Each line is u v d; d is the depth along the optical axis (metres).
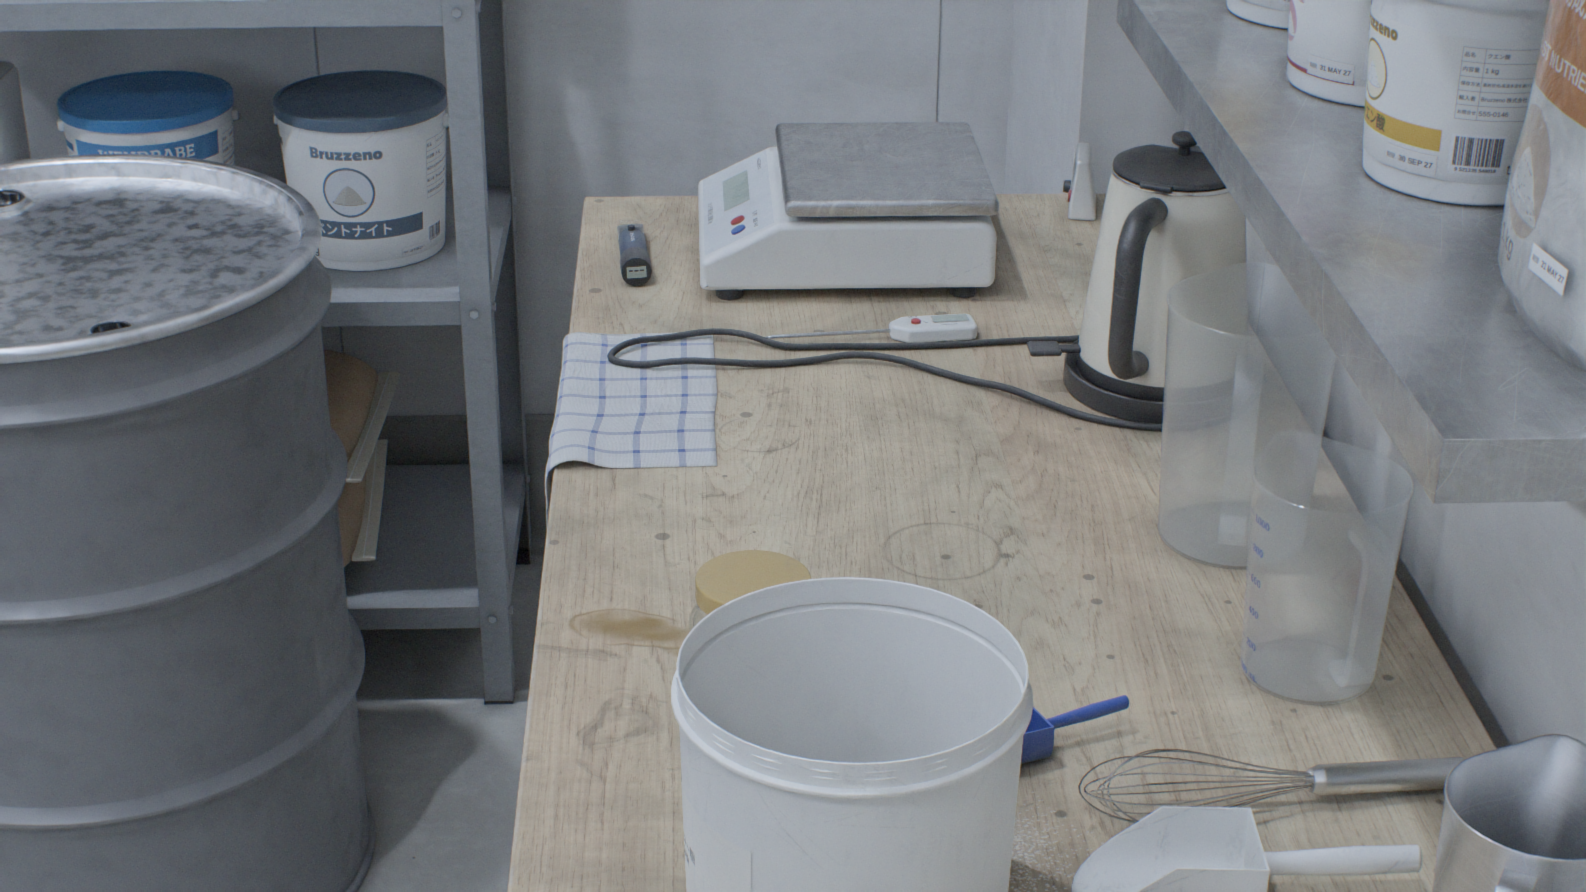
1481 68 1.230
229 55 3.291
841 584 1.393
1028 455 1.996
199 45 3.282
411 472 3.546
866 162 2.372
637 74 3.332
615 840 1.474
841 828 1.229
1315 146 1.366
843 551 1.833
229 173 2.736
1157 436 2.033
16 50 3.272
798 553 1.830
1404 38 1.250
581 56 3.316
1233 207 2.008
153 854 2.554
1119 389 2.067
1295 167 1.330
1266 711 1.620
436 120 3.022
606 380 2.133
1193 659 1.684
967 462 1.983
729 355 2.191
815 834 1.233
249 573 2.490
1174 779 1.541
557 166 3.391
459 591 3.206
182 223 2.640
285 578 2.557
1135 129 2.703
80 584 2.380
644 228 2.508
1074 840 1.477
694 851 1.311
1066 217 2.550
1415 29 1.242
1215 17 1.635
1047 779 1.541
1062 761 1.561
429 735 3.165
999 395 2.111
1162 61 1.577
